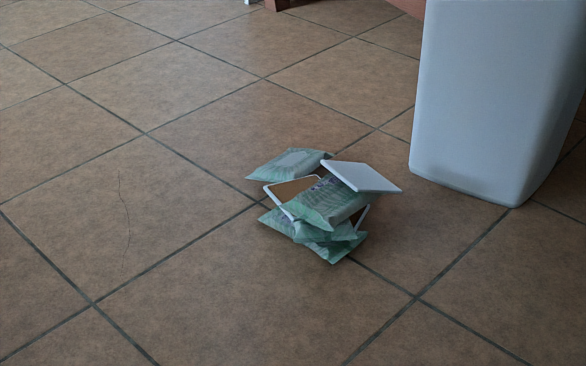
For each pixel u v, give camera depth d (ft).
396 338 2.804
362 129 4.244
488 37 3.081
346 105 4.509
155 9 6.093
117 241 3.342
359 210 3.404
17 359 2.697
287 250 3.283
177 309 2.952
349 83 4.783
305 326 2.867
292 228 3.297
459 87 3.321
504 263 3.186
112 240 3.349
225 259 3.230
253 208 3.566
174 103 4.554
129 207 3.578
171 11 6.040
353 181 3.223
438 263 3.193
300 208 3.129
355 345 2.775
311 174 3.828
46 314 2.917
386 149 4.046
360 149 4.047
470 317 2.897
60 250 3.283
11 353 2.724
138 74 4.943
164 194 3.676
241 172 3.850
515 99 3.169
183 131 4.240
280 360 2.712
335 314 2.924
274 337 2.816
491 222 3.450
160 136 4.191
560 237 3.341
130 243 3.330
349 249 3.224
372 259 3.223
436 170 3.684
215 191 3.697
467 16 3.096
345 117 4.373
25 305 2.962
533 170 3.371
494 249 3.272
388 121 4.327
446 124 3.486
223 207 3.575
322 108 4.476
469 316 2.902
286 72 4.939
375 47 5.315
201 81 4.829
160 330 2.847
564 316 2.886
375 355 2.729
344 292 3.038
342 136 4.174
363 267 3.176
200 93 4.672
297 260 3.221
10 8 6.253
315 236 3.138
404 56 5.171
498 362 2.683
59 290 3.046
